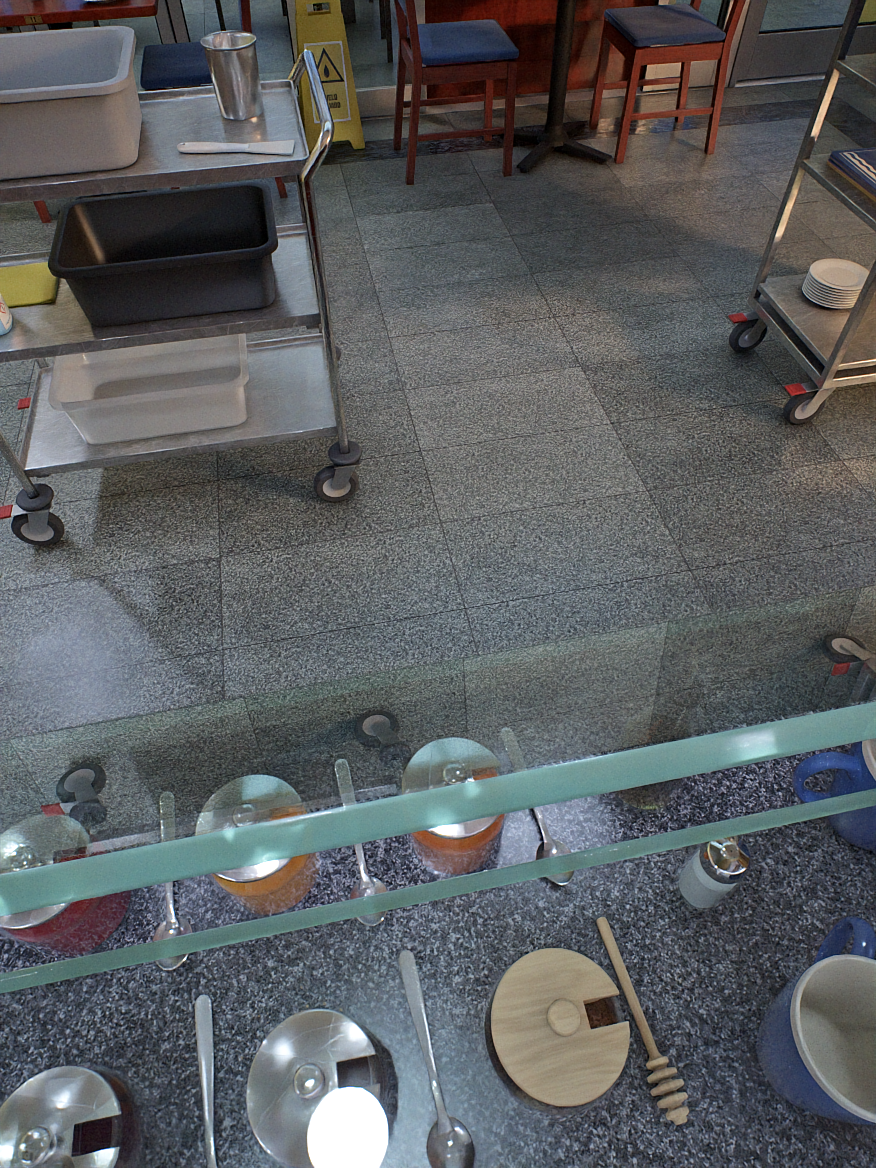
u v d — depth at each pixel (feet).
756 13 12.428
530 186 10.813
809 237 9.812
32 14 8.097
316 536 6.631
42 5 8.267
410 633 5.972
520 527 6.670
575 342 8.410
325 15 10.612
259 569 6.402
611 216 10.227
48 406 6.605
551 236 9.904
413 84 9.913
